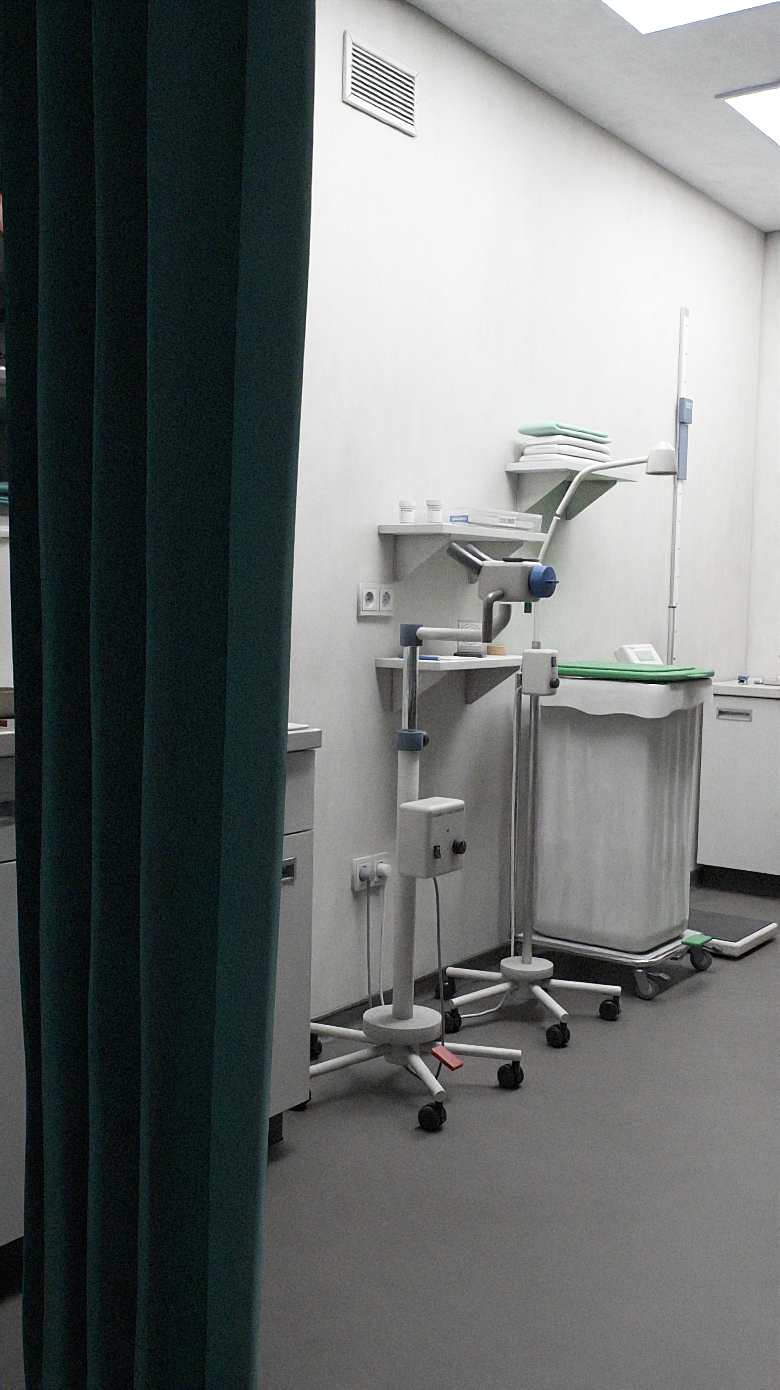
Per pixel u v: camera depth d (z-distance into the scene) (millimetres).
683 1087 3055
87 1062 1317
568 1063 3195
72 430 1234
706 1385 1898
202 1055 1255
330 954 3328
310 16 1181
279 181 1156
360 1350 1966
